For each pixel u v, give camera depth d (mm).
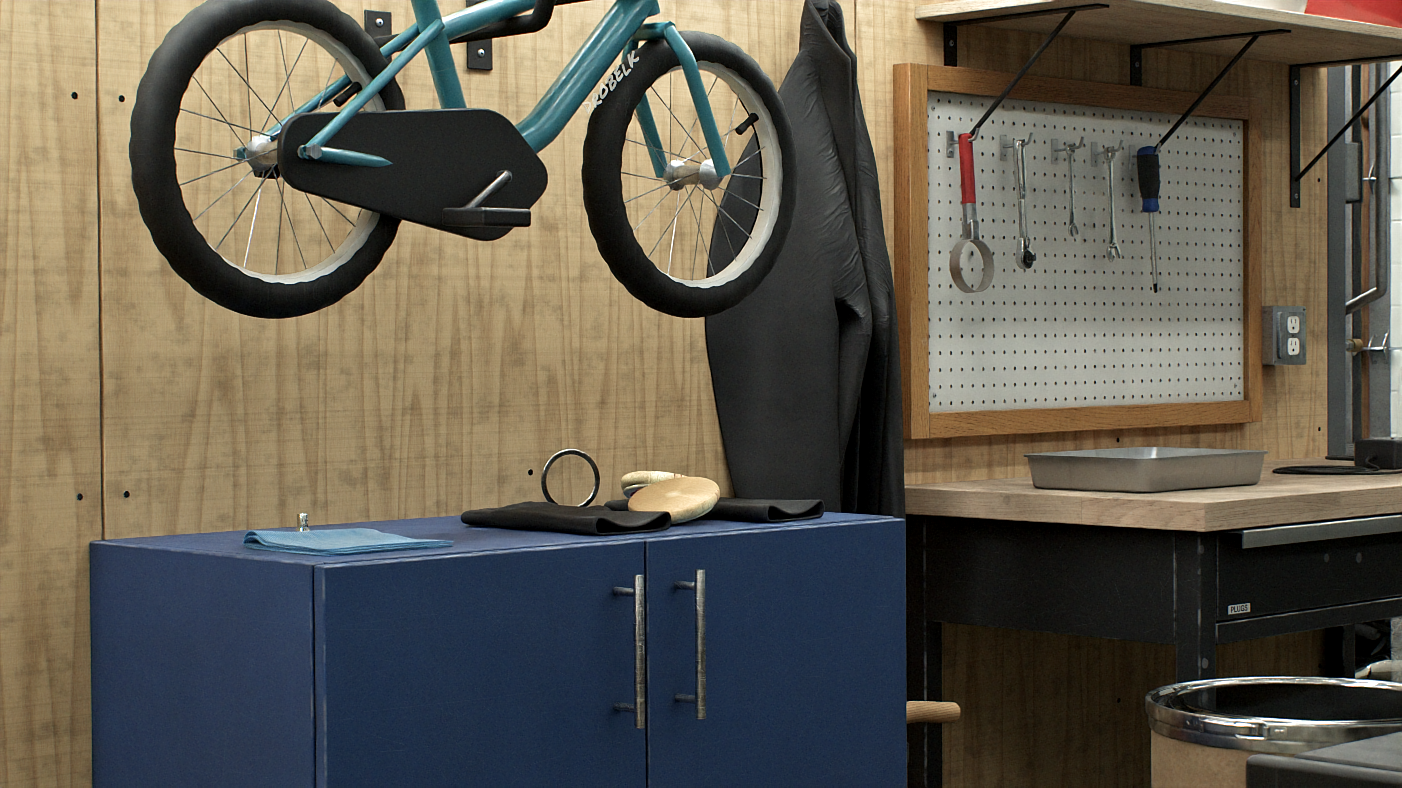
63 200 2843
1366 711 3163
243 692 2652
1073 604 3588
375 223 2804
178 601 2738
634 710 2793
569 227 3361
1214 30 4006
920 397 3800
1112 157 4084
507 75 3285
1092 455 3832
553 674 2759
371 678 2590
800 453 3531
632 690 2839
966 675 3933
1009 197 3958
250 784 2646
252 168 2739
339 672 2562
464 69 3236
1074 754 4123
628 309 3436
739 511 3086
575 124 3366
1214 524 3405
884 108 3788
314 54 3076
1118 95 4128
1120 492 3608
